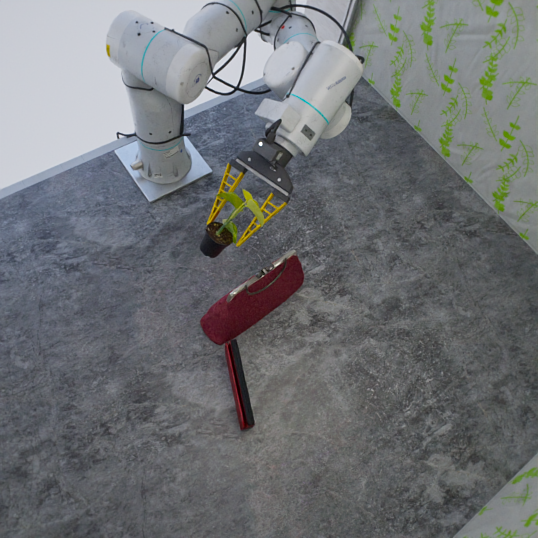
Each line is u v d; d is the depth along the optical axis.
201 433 1.023
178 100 0.959
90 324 1.100
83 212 1.225
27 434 0.985
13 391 1.018
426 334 1.183
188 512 0.955
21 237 1.176
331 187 1.348
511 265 1.301
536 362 1.183
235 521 0.957
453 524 0.999
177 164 1.253
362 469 1.027
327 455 1.032
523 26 1.053
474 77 1.217
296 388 1.088
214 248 0.889
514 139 1.209
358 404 1.088
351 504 0.994
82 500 0.944
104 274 1.158
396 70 1.424
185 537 0.935
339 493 1.001
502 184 1.308
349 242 1.275
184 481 0.979
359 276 1.233
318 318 1.170
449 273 1.268
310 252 1.248
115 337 1.093
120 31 0.928
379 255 1.268
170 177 1.270
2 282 1.120
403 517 0.994
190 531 0.941
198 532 0.942
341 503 0.993
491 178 1.329
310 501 0.988
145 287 1.155
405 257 1.274
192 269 1.190
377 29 1.407
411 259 1.274
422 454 1.055
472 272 1.277
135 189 1.273
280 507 0.977
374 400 1.096
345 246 1.268
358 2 1.403
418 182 1.391
